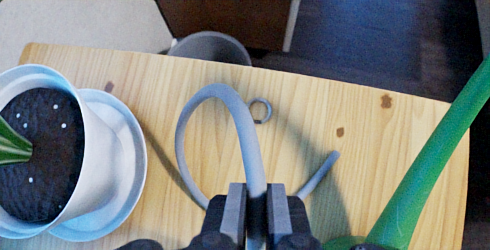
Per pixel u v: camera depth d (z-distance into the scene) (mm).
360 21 1187
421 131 280
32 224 196
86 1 532
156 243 82
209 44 942
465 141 276
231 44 903
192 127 288
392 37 1169
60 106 202
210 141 284
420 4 1203
